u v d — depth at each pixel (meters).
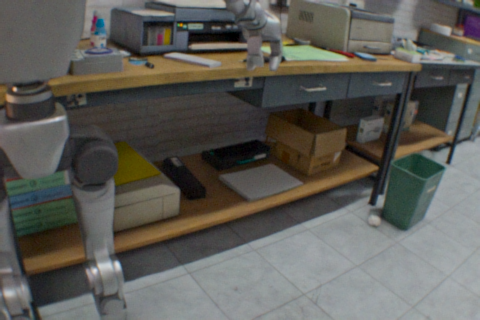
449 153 2.580
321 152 1.752
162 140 1.842
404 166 1.888
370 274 1.492
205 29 1.210
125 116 1.680
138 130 1.746
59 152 0.650
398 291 1.403
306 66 1.252
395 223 1.813
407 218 1.754
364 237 1.727
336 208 1.938
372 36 1.614
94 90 0.887
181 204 1.472
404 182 1.723
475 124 3.088
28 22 0.523
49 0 0.525
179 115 1.841
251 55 0.899
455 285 1.435
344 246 1.655
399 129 1.938
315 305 1.322
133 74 0.939
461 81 2.215
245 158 1.819
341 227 1.788
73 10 0.555
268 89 1.246
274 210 1.873
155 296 1.290
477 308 1.302
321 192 2.073
